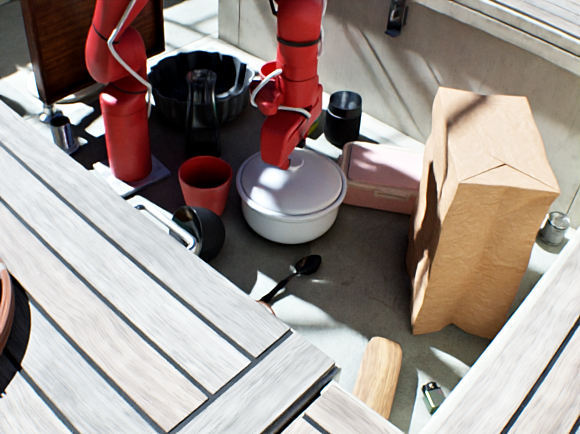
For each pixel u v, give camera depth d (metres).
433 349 1.097
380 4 1.406
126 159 1.307
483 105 1.021
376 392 0.980
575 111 1.208
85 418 0.514
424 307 1.065
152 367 0.556
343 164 1.346
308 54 1.015
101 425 0.511
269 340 0.586
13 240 0.655
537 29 1.158
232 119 1.526
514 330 0.610
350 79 1.588
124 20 1.023
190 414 0.527
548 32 1.145
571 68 1.150
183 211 1.178
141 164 1.332
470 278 1.025
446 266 0.994
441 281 1.016
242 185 1.221
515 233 0.941
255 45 1.762
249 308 0.611
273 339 0.587
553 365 0.582
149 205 0.765
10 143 0.774
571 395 0.556
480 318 1.083
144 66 1.190
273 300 1.157
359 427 0.526
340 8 1.490
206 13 1.972
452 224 0.938
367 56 1.512
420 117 1.497
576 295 0.646
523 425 0.532
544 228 1.301
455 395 0.562
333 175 1.239
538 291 0.658
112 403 0.527
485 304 1.057
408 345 1.101
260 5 1.667
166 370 0.555
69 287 0.615
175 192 1.351
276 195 1.183
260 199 1.186
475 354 1.093
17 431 0.499
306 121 1.156
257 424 0.523
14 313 0.587
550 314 0.625
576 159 1.260
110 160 1.331
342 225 1.308
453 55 1.344
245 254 1.234
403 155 1.379
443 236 0.952
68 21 1.339
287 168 1.170
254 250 1.243
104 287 0.619
